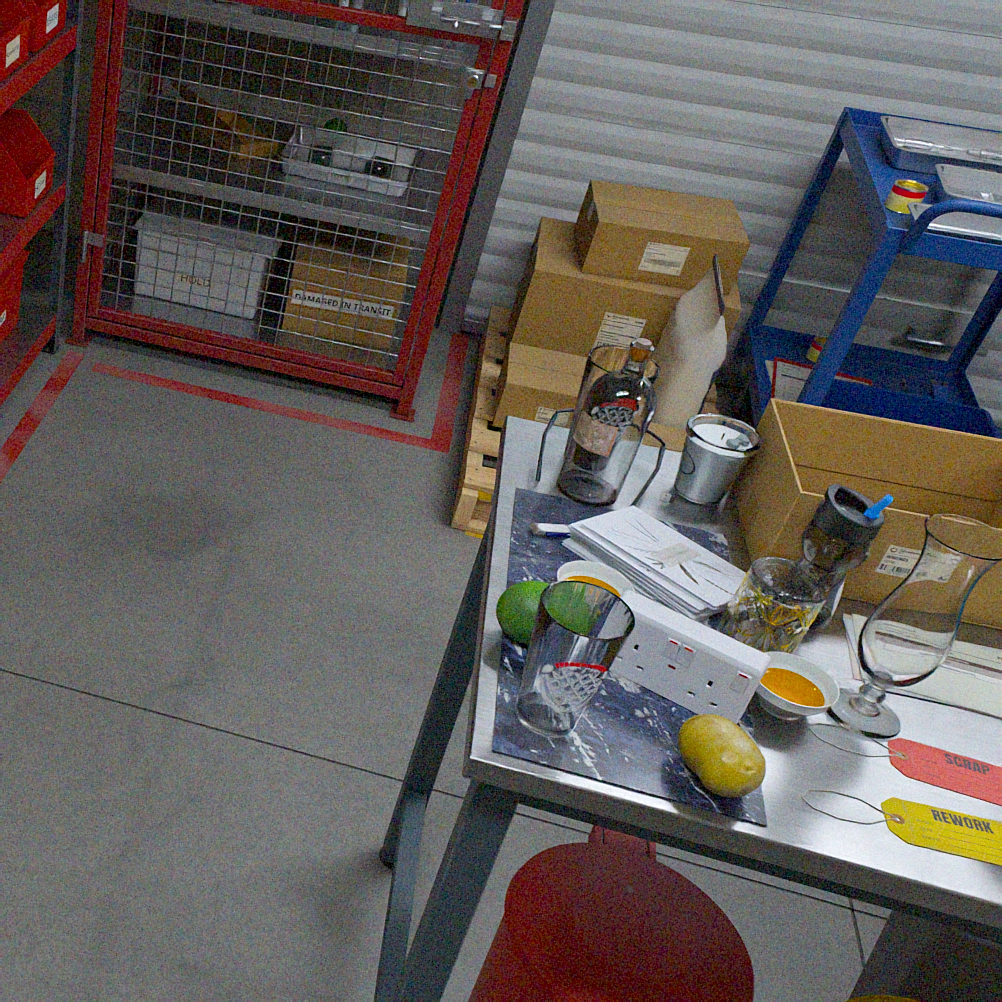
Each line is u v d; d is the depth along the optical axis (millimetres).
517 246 3855
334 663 2778
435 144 3835
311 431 3504
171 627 2816
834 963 2308
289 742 2581
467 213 3921
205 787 2466
